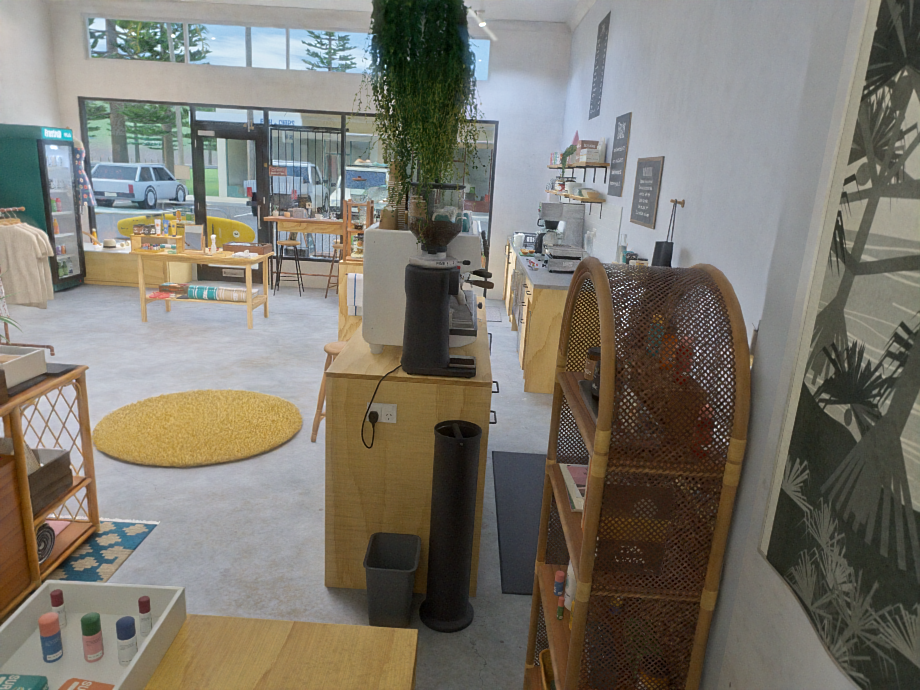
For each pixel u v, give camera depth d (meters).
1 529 2.395
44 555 2.712
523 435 4.434
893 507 0.846
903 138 0.882
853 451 0.938
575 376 1.891
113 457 3.763
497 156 8.675
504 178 8.747
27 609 1.020
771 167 2.509
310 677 0.988
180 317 7.099
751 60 2.756
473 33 8.288
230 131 8.717
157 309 7.401
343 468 2.579
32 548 2.548
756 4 2.741
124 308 7.356
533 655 2.195
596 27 6.526
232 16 8.318
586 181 6.542
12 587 2.476
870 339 0.920
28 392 2.471
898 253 0.865
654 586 1.417
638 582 1.416
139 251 6.601
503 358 6.260
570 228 6.391
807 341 1.093
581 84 7.246
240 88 8.545
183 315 7.196
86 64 8.522
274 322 7.125
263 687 0.964
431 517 2.458
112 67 8.523
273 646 1.047
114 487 3.428
